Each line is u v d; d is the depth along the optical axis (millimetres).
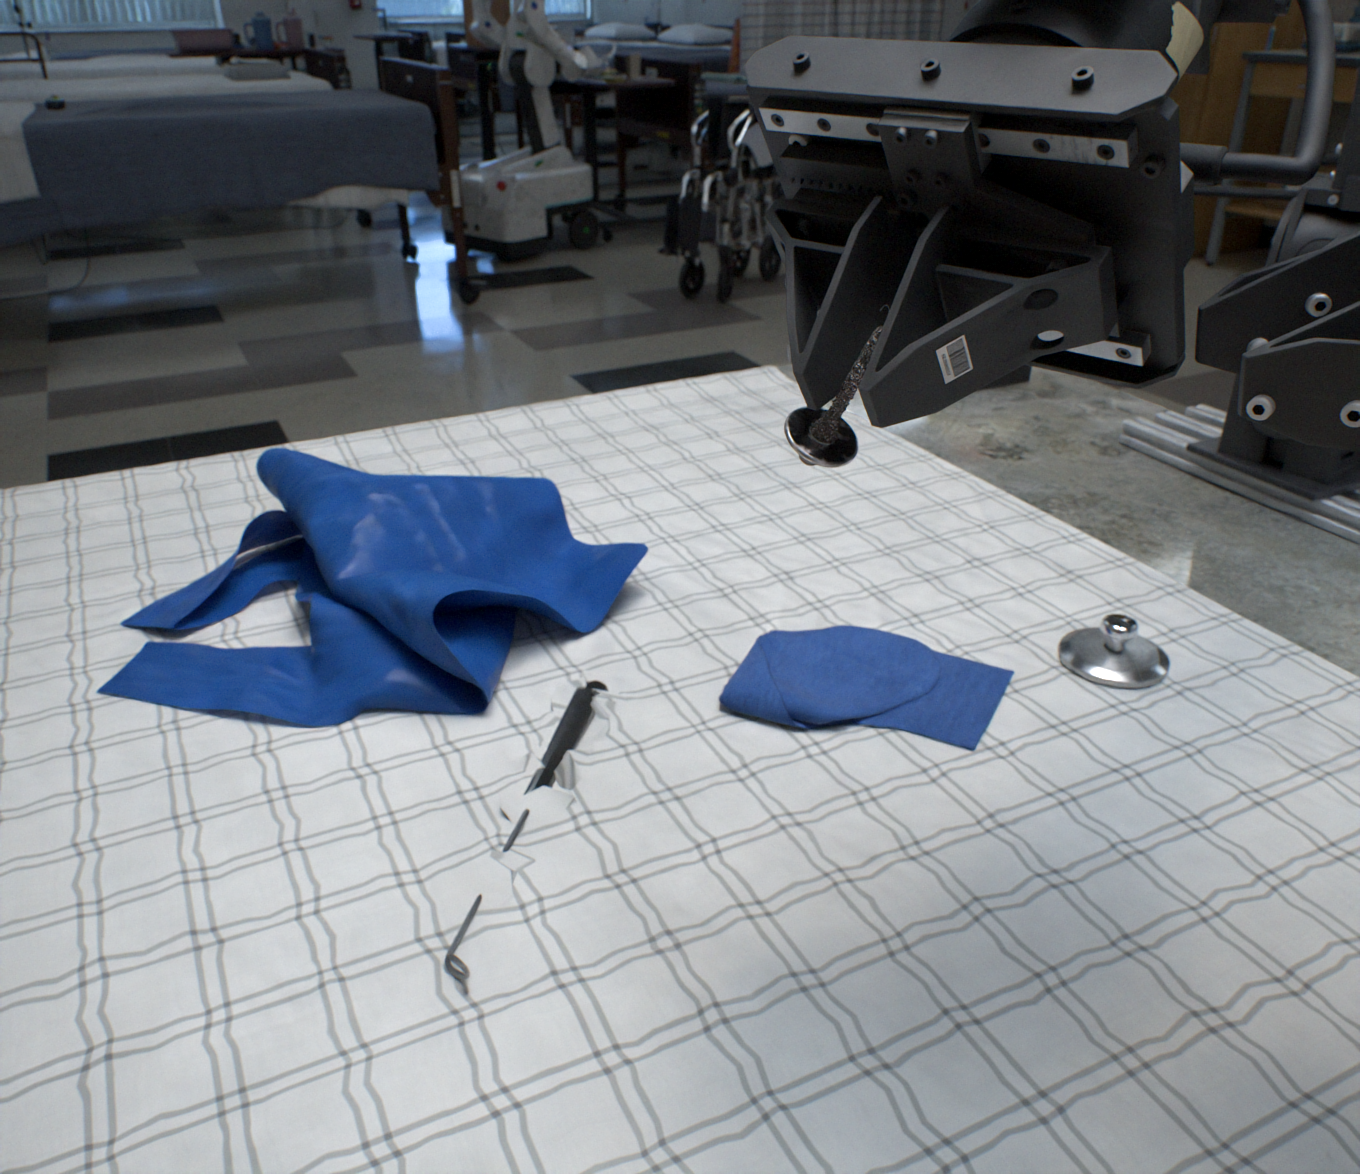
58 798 542
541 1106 391
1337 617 687
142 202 3841
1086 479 880
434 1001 432
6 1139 382
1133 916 468
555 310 4388
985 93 257
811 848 506
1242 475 846
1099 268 259
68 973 444
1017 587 722
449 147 4213
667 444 952
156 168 3811
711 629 679
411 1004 431
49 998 435
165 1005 431
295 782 552
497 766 561
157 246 5549
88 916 473
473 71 8040
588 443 956
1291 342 250
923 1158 373
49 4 9351
